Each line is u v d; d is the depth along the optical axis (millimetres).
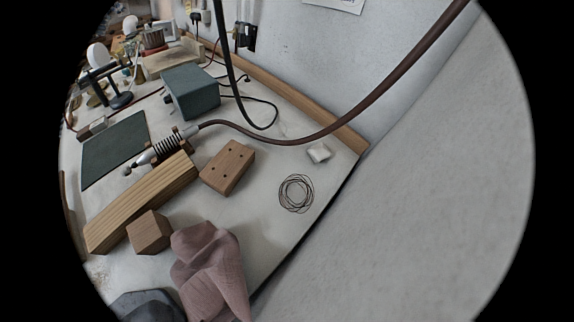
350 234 117
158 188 175
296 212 245
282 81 410
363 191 178
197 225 187
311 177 302
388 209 92
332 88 344
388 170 147
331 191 295
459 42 126
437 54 163
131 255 131
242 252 194
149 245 124
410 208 70
